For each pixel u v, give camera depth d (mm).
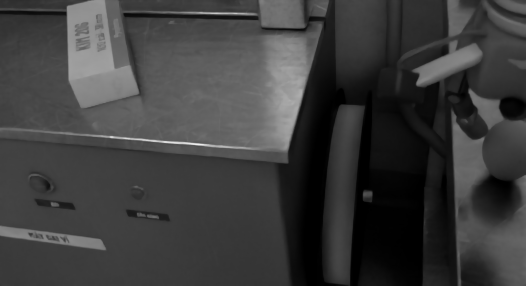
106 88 655
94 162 693
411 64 1205
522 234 405
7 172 755
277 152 574
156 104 656
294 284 809
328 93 1039
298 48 713
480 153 470
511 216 418
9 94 706
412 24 1136
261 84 663
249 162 625
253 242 738
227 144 588
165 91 674
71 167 712
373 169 1460
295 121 605
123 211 758
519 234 405
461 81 374
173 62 720
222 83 673
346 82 1280
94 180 721
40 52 777
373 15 1142
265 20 744
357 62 1234
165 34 777
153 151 621
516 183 441
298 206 788
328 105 1054
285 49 714
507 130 410
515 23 286
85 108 665
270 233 714
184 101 654
